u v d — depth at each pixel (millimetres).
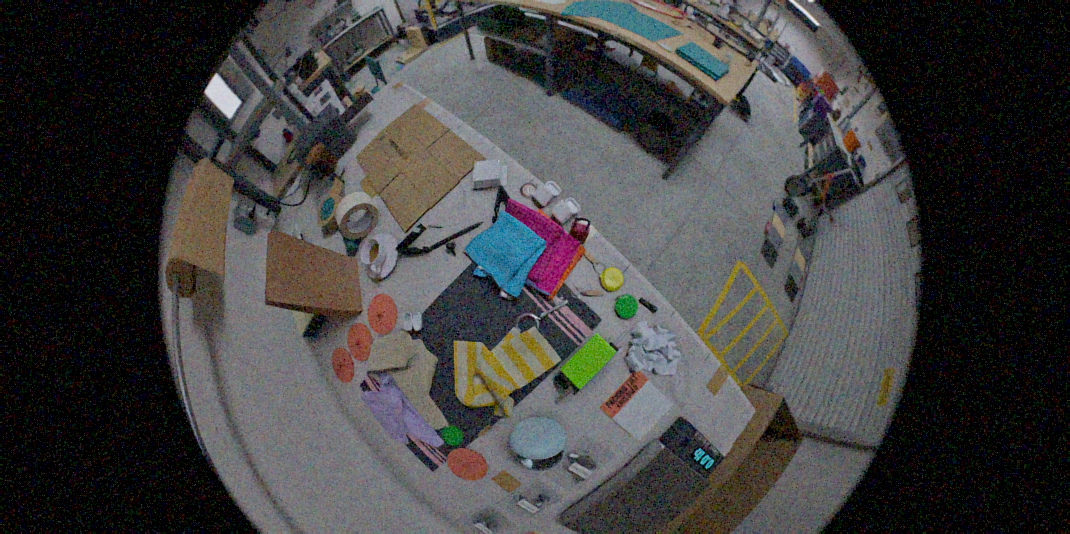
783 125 1800
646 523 315
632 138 1636
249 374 205
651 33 825
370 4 1354
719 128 1691
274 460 130
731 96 715
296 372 375
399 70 2033
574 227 486
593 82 1656
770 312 1314
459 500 398
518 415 453
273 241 265
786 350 1187
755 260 1407
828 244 1137
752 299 1346
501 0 985
